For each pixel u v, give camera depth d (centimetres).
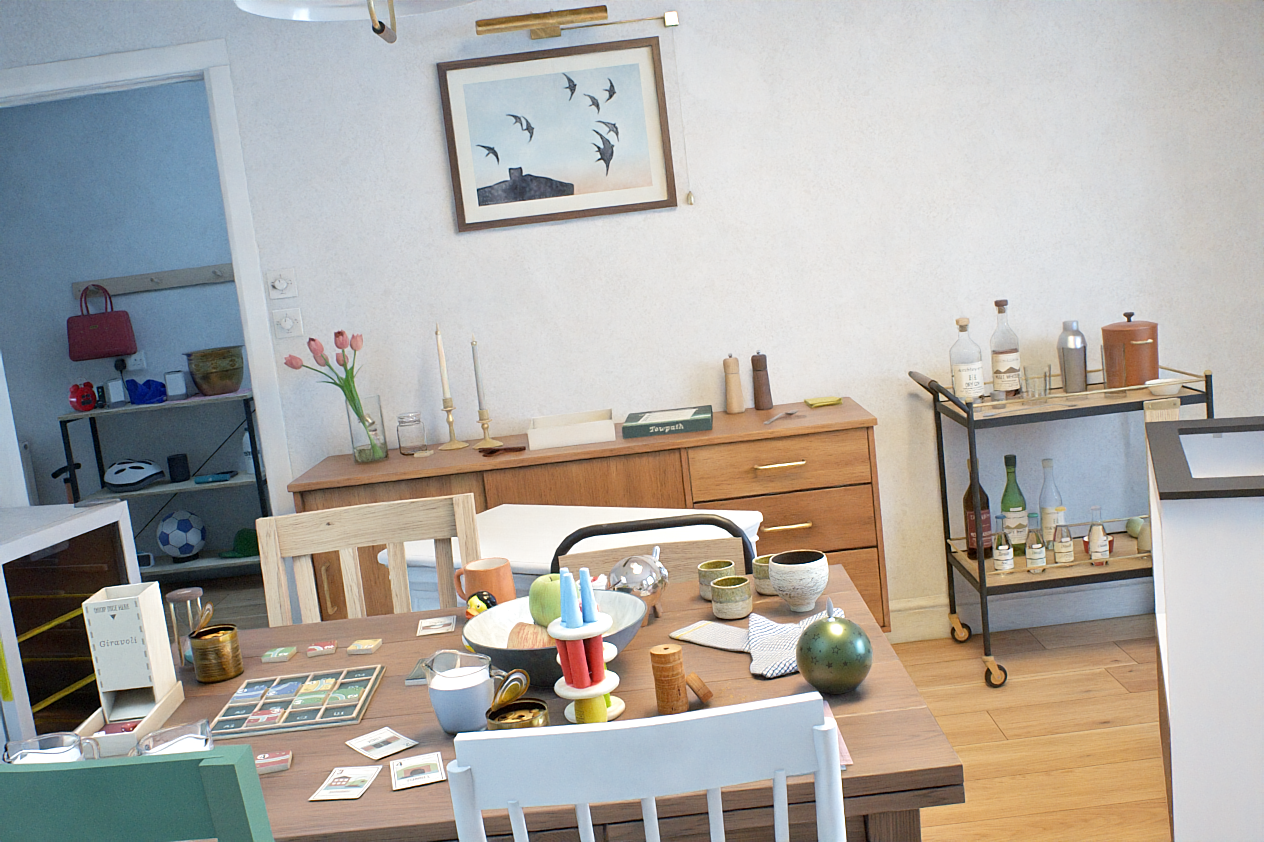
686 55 364.1
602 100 365.4
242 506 578.4
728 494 337.7
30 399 571.0
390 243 372.3
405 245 372.4
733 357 369.8
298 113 366.6
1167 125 366.8
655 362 377.5
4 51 363.8
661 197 369.4
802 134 367.4
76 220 558.9
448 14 362.4
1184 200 370.0
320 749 161.1
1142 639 365.8
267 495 577.6
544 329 376.0
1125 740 300.5
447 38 363.4
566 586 147.4
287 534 229.2
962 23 362.6
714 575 204.7
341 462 364.7
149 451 574.6
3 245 560.5
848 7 362.0
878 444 381.1
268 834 110.3
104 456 575.0
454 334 376.3
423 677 182.4
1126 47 363.4
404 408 379.6
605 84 364.7
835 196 370.1
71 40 363.4
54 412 571.9
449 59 364.3
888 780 135.8
